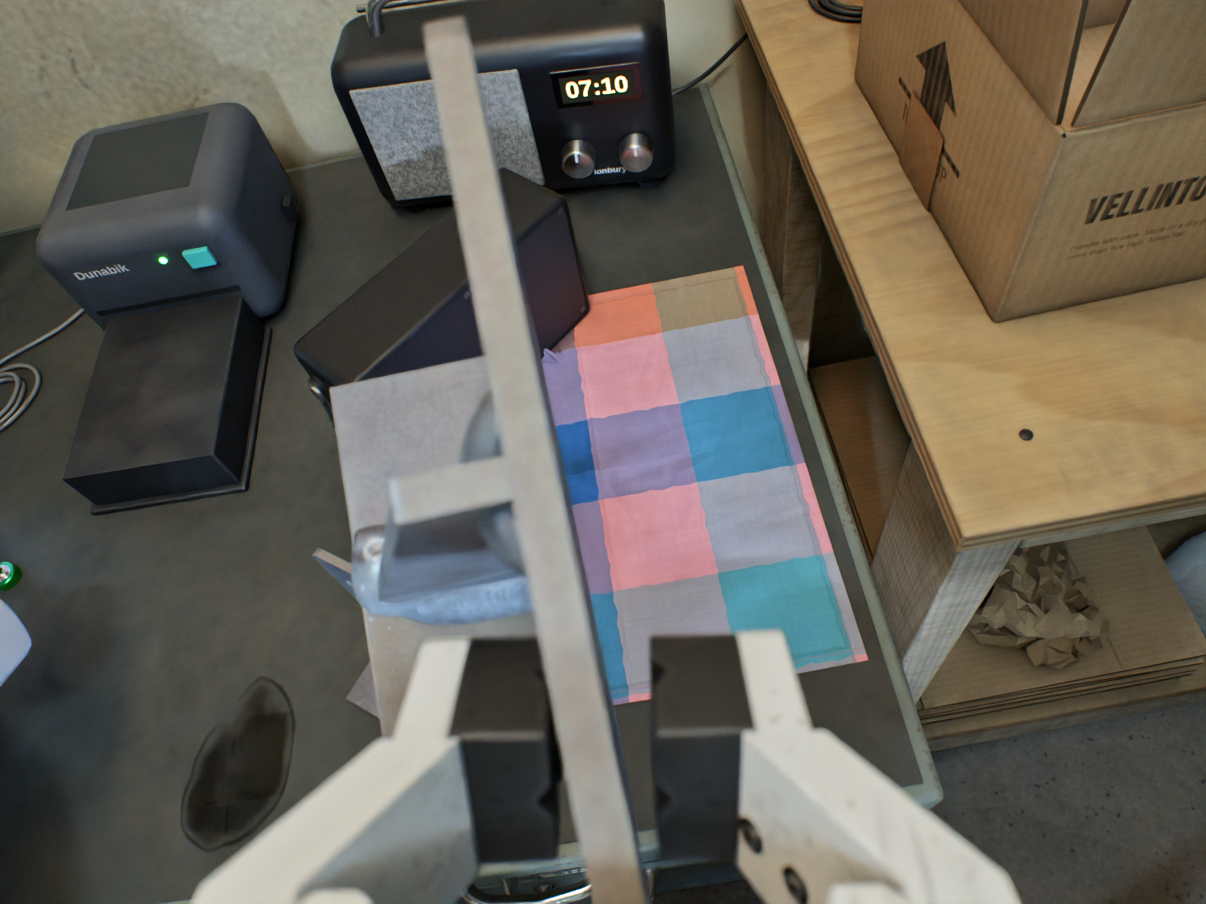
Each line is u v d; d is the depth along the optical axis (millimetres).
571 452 597
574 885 512
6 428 688
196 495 617
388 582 140
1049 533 419
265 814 492
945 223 503
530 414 81
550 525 79
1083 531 501
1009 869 1061
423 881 78
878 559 697
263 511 608
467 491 85
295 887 63
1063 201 398
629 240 701
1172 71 341
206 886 64
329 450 629
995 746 1141
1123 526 503
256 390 663
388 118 655
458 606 191
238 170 646
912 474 567
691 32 774
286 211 716
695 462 578
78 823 504
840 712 478
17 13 678
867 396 1100
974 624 900
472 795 82
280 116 790
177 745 522
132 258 622
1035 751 1131
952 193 485
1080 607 858
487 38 617
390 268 549
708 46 788
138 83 744
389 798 72
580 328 656
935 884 61
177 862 484
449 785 79
